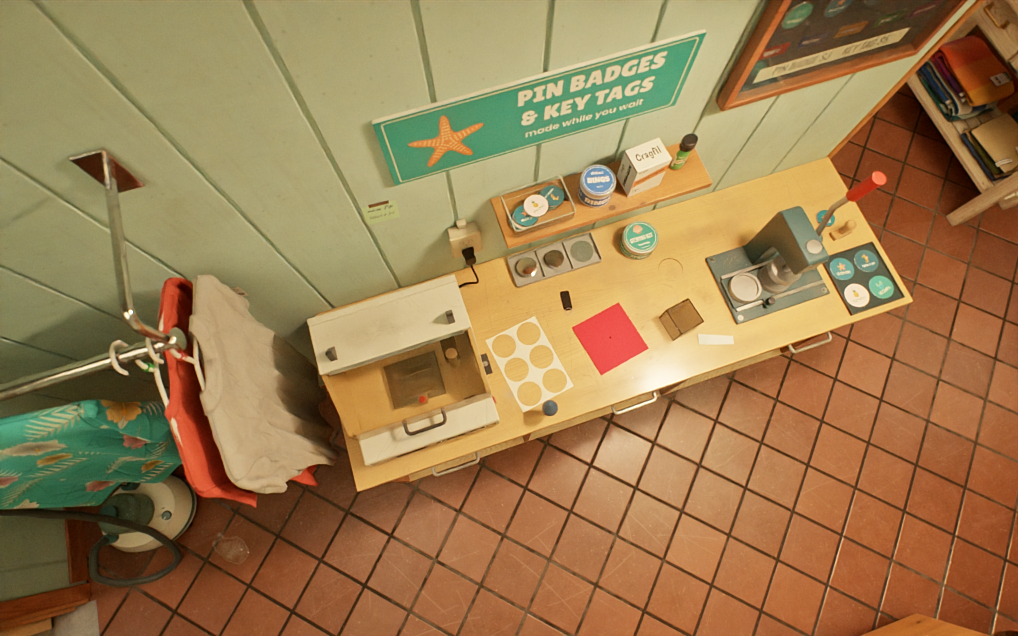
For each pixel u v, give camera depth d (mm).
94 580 1970
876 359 2445
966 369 2431
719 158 1524
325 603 2144
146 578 2112
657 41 989
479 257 1617
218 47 719
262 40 732
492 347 1574
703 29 994
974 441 2338
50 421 982
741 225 1693
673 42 990
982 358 2447
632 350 1567
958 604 2146
